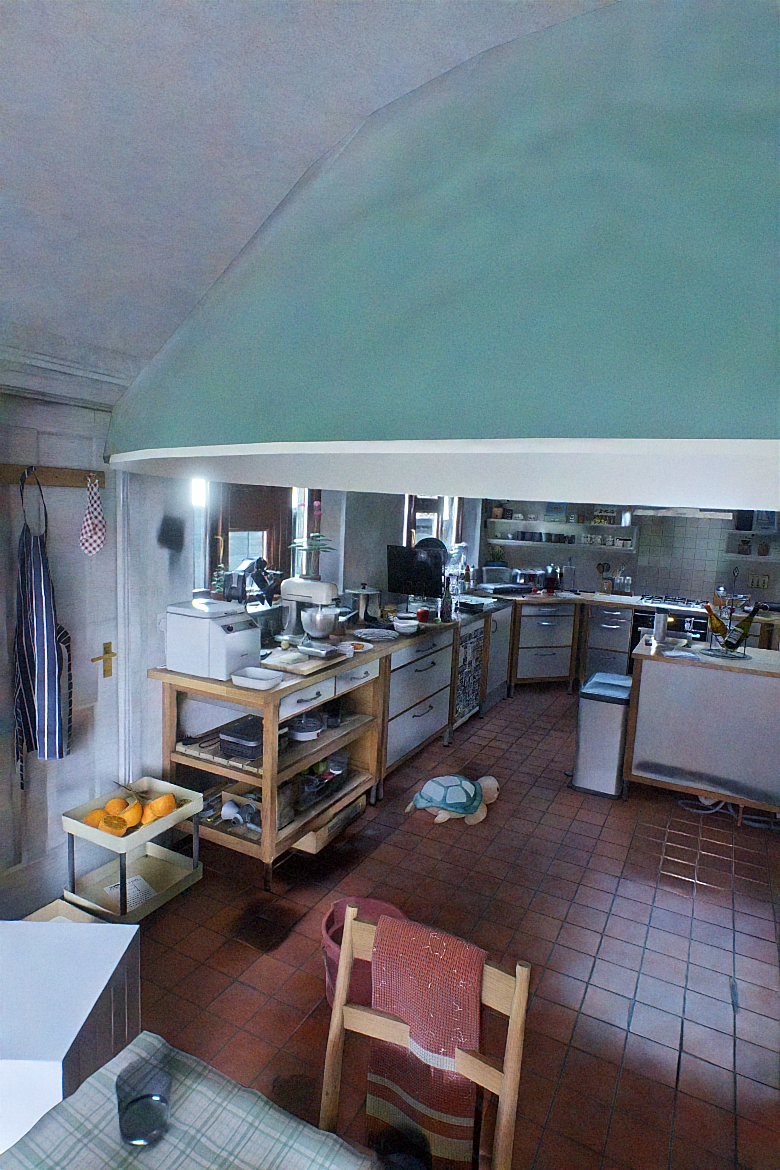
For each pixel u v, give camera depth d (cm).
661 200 6.6
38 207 166.4
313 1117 177.9
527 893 286.3
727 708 351.5
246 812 296.0
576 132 7.8
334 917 230.2
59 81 114.4
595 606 584.2
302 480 31.1
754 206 6.2
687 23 8.2
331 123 123.4
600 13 9.2
